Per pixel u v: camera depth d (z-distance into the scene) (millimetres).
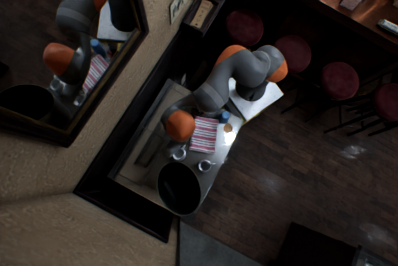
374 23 1444
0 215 567
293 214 2183
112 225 900
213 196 2127
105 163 1223
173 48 1265
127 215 1066
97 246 674
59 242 589
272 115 2354
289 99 2412
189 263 1993
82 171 1014
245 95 1604
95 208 988
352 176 2329
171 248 1006
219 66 940
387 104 1728
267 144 2288
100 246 684
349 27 1487
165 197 1144
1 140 515
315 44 1907
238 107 1629
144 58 1018
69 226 703
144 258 763
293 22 1818
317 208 2222
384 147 2436
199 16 1220
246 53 930
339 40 1768
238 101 1638
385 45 1477
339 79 1721
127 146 1342
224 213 2109
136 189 1302
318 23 1717
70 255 560
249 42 1708
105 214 981
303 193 2235
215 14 1260
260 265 2059
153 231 1038
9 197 641
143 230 1027
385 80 2602
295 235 1999
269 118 2344
